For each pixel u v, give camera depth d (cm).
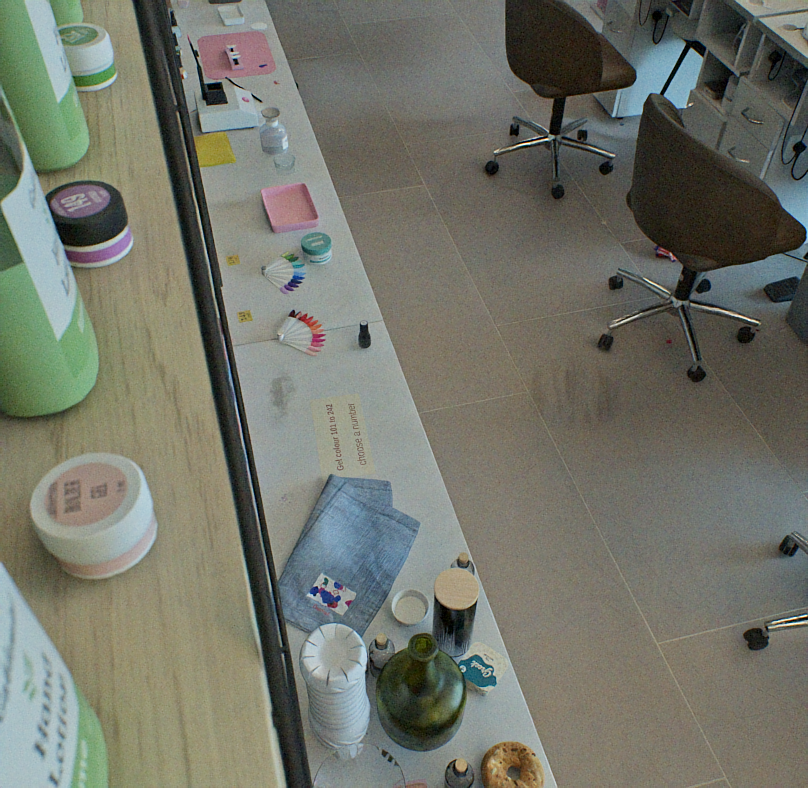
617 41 373.1
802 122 274.9
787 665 212.7
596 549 234.6
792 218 258.1
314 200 217.1
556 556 232.9
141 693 26.9
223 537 30.9
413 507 152.0
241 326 184.4
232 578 29.7
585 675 209.9
